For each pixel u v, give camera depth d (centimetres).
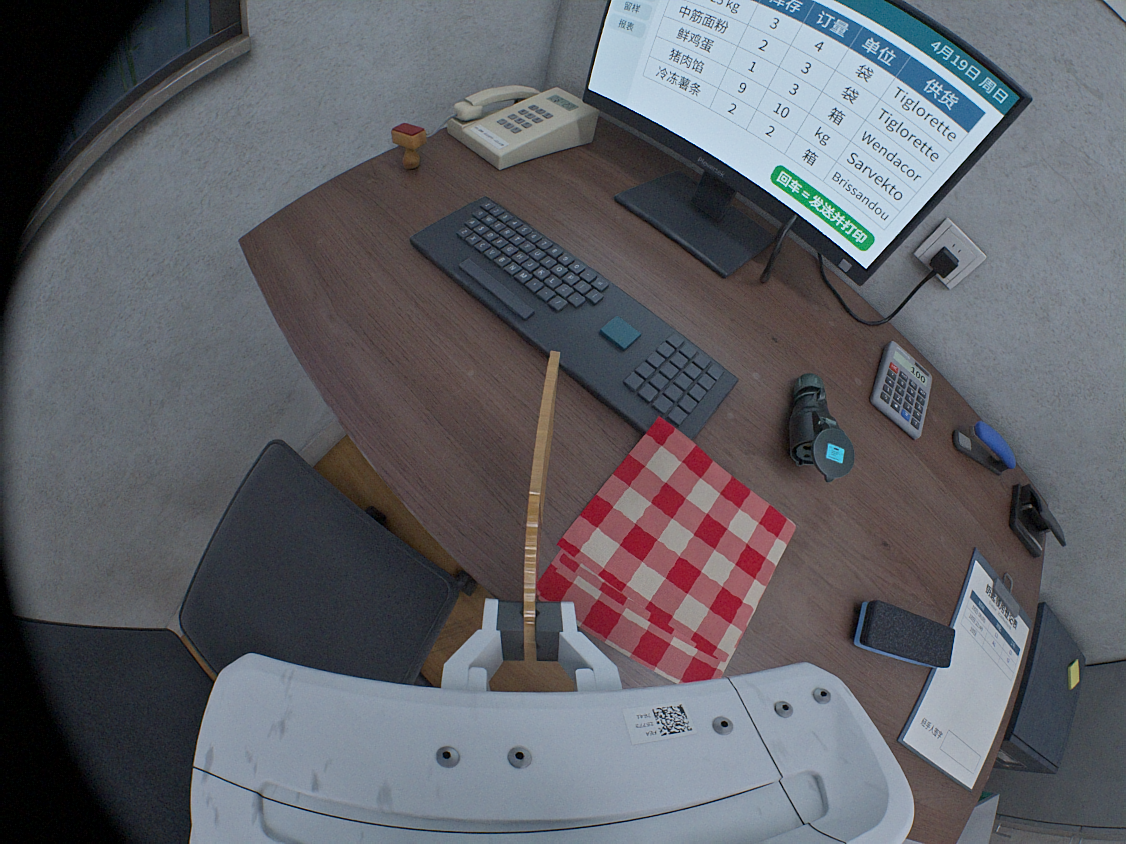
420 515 31.0
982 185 41.3
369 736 6.2
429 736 7.0
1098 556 62.8
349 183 41.3
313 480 48.9
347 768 5.2
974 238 47.4
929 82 25.9
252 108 21.2
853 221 42.7
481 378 37.9
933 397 61.7
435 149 49.2
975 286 52.3
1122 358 40.4
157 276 21.5
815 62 30.6
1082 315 42.2
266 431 63.2
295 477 47.0
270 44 15.7
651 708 9.8
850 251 45.7
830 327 58.7
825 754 9.0
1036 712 64.0
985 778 36.4
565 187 53.4
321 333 33.0
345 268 36.6
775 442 46.5
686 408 42.1
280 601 39.4
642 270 50.7
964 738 37.9
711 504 40.3
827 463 38.1
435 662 79.2
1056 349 48.6
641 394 41.0
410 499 31.2
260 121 24.1
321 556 44.8
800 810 7.5
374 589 46.7
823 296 61.5
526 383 39.4
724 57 34.9
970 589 47.8
